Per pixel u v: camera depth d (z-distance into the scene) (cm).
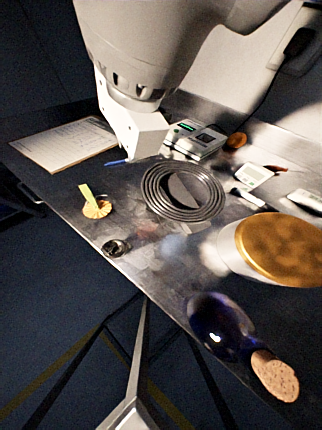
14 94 96.5
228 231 26.2
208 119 51.6
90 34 10.2
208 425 69.9
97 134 44.4
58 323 85.1
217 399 38.7
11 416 66.8
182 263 26.7
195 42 10.4
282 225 23.1
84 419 68.0
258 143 47.3
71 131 44.2
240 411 73.0
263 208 34.4
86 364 77.3
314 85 35.6
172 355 81.8
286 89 39.0
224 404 37.1
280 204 36.0
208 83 49.2
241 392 76.5
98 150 40.6
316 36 28.0
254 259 20.0
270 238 21.8
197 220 26.3
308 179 41.8
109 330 77.2
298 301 24.9
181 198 28.4
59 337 82.0
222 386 77.1
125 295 95.1
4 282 93.6
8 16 74.1
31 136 41.5
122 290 96.4
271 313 23.7
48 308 88.4
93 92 92.3
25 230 112.2
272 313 23.7
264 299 24.7
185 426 69.2
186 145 39.6
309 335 22.5
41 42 86.3
